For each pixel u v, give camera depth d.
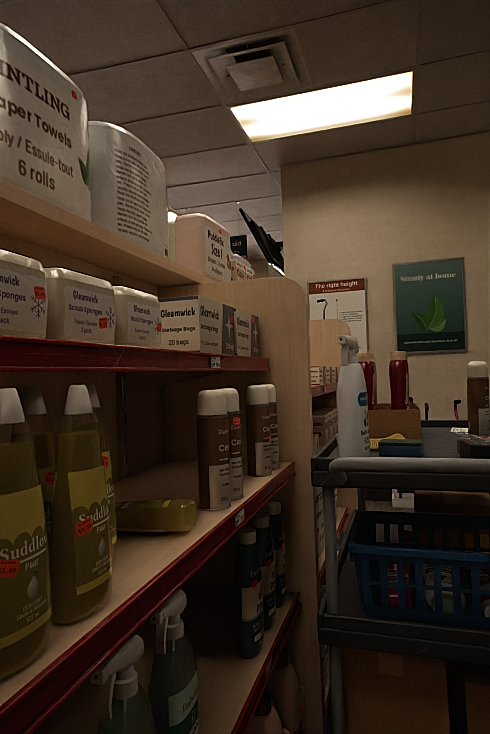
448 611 1.049
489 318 4.033
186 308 1.001
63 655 0.457
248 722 0.926
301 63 3.067
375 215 4.281
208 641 1.149
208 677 1.015
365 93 3.416
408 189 4.210
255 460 1.210
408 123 3.861
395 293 4.219
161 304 1.017
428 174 4.168
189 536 0.777
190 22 2.695
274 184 4.962
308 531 1.381
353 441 1.081
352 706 1.089
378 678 1.075
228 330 1.149
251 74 3.090
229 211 5.718
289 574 1.394
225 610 1.294
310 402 1.394
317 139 4.052
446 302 4.109
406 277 4.196
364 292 4.288
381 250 4.265
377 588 1.215
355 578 1.286
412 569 1.290
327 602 1.069
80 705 0.949
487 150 4.049
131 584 0.606
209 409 0.921
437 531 1.506
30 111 0.883
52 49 2.881
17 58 0.867
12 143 0.847
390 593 1.095
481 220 4.055
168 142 4.013
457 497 1.567
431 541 1.286
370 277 4.288
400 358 1.489
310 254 4.431
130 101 3.418
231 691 0.968
